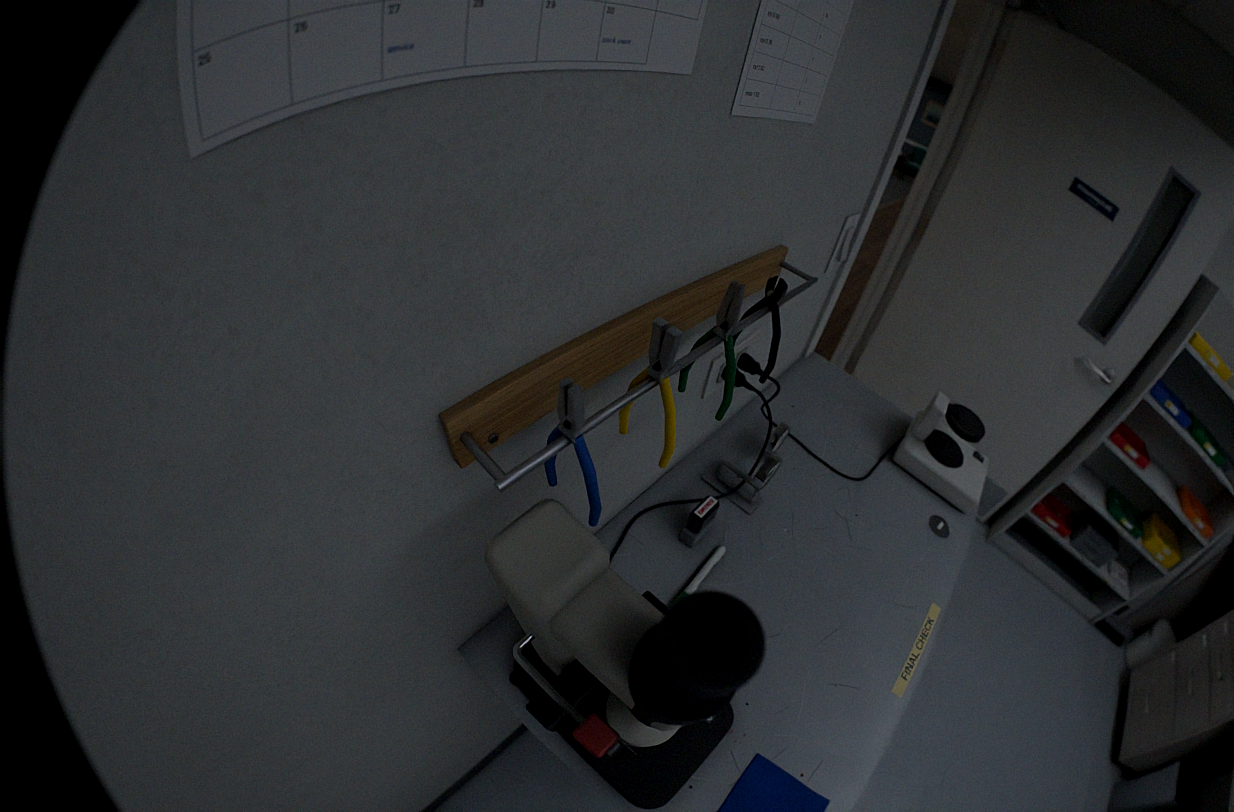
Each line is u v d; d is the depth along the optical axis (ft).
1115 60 2.207
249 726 0.580
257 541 0.527
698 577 1.857
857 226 2.409
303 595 0.676
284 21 0.193
